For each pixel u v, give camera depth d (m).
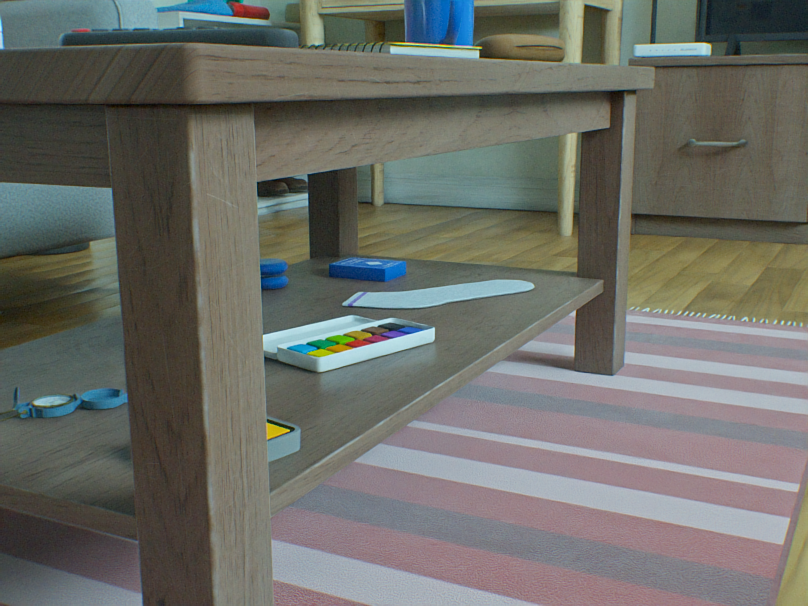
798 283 2.039
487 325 1.103
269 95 0.540
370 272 1.357
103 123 0.565
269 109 0.609
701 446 1.112
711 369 1.411
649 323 1.683
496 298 1.242
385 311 1.176
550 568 0.835
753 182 2.521
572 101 1.154
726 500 0.968
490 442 1.130
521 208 3.243
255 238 0.575
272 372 0.929
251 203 0.568
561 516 0.935
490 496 0.982
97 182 0.577
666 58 2.546
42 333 1.675
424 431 1.167
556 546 0.875
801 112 2.436
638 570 0.831
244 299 0.571
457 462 1.071
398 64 0.671
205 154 0.526
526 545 0.877
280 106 0.619
